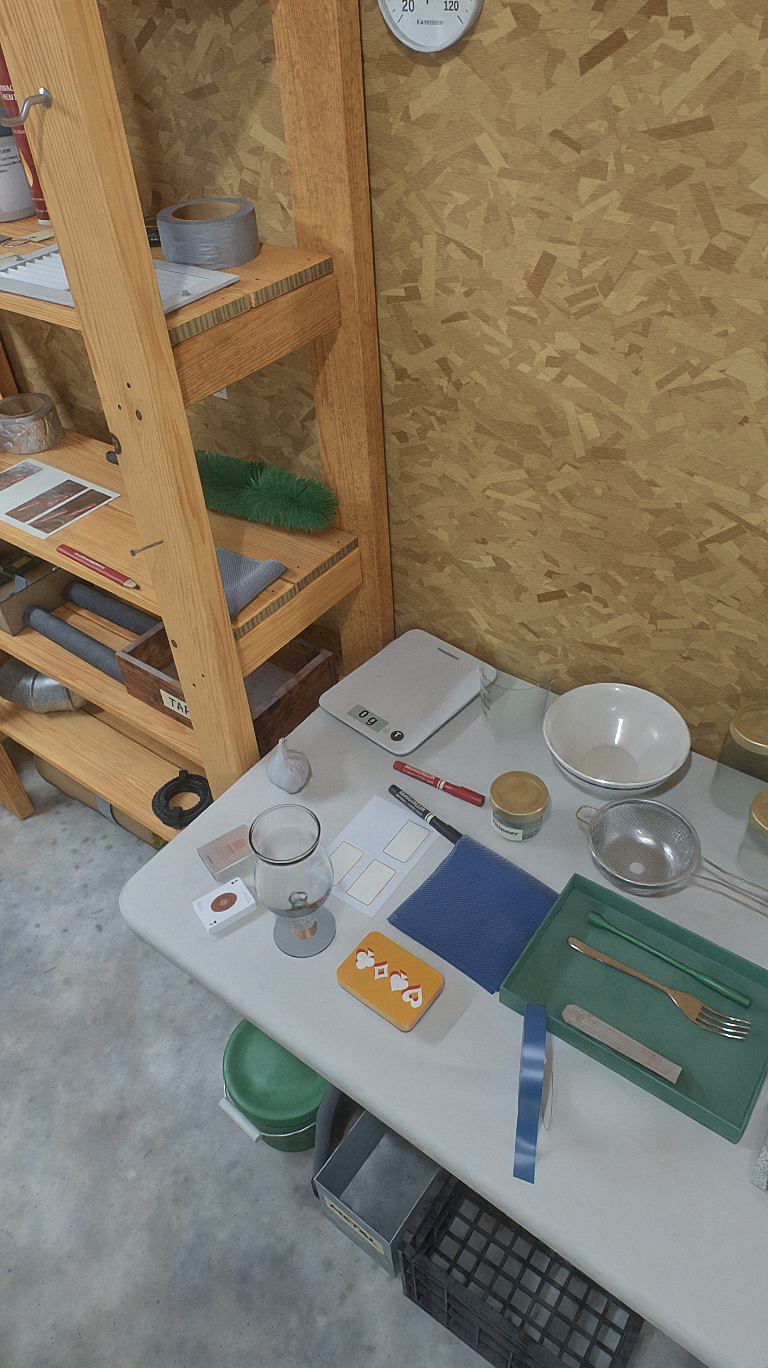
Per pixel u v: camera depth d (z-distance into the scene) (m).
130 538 1.293
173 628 1.088
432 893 1.018
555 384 0.997
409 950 0.971
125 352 0.831
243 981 0.954
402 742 1.182
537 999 0.916
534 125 0.851
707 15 0.720
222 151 1.091
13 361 1.659
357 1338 1.320
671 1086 0.845
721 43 0.725
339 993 0.938
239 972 0.962
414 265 1.019
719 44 0.726
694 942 0.941
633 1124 0.825
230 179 1.108
